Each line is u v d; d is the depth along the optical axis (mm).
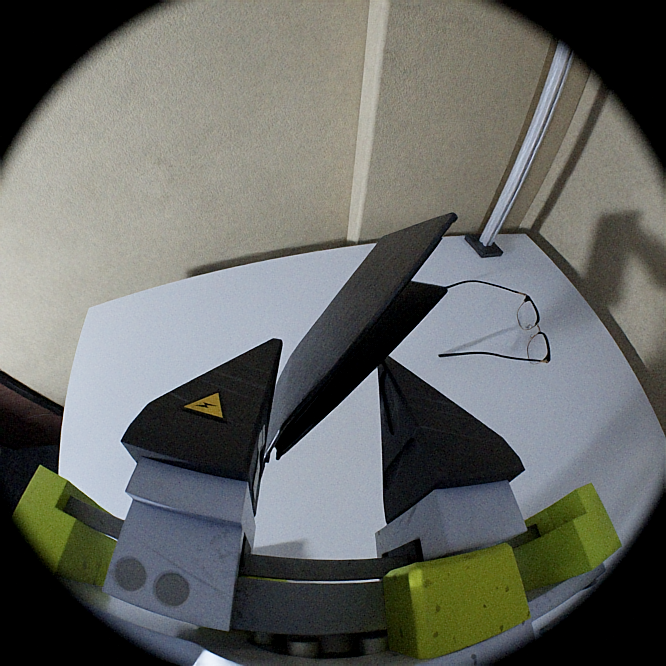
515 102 261
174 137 249
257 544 176
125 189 274
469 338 312
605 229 356
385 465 73
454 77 229
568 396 263
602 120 251
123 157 237
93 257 329
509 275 394
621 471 191
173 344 288
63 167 198
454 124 294
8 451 726
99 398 237
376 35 182
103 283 377
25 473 699
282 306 328
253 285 348
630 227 295
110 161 232
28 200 195
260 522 189
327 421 248
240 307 325
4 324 305
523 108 270
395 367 91
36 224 229
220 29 156
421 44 188
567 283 404
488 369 286
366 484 213
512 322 332
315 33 189
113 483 187
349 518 195
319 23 179
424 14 153
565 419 244
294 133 304
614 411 244
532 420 247
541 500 192
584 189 373
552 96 180
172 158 271
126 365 266
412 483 54
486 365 289
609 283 381
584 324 341
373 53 204
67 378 531
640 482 174
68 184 220
